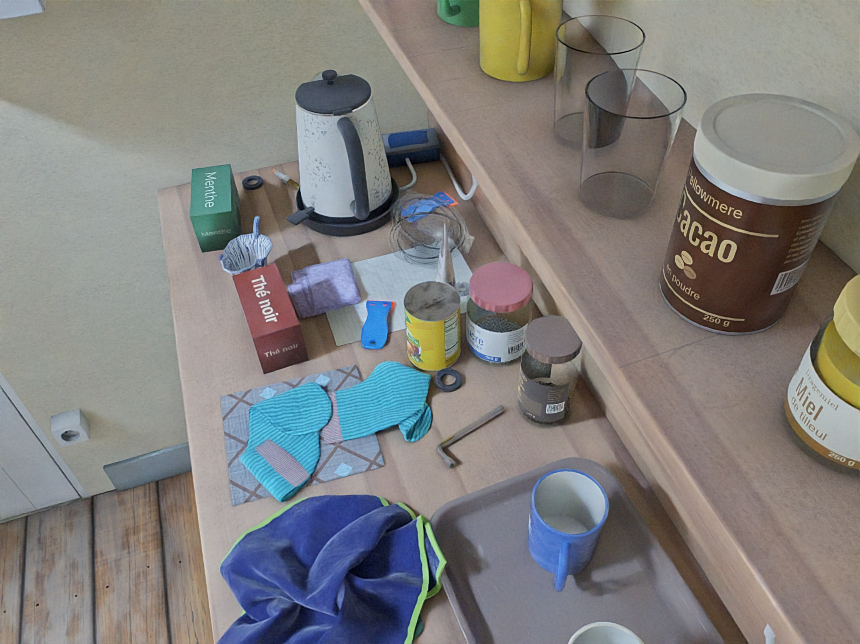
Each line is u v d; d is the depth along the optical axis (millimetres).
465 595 789
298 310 1093
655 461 847
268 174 1353
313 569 797
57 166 1253
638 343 467
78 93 1182
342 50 1278
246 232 1237
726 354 458
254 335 967
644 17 672
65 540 1787
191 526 1805
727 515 382
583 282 507
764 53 540
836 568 360
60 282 1412
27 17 1084
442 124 678
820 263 514
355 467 906
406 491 883
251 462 897
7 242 1319
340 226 1206
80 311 1473
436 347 978
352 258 1183
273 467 895
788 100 429
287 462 903
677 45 636
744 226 409
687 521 809
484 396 981
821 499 387
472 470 901
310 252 1196
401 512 845
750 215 403
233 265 1119
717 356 457
